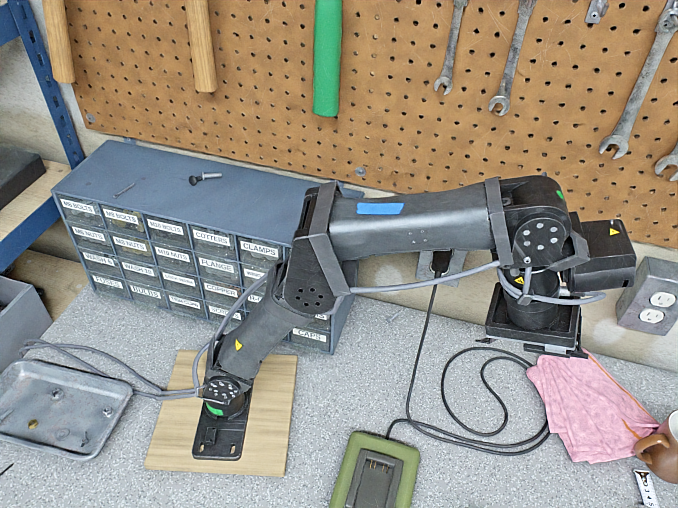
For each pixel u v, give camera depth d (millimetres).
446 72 689
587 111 691
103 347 980
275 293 629
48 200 983
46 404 890
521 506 799
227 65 799
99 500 787
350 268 613
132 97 892
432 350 998
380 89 754
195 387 804
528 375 954
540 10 628
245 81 808
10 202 971
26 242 954
